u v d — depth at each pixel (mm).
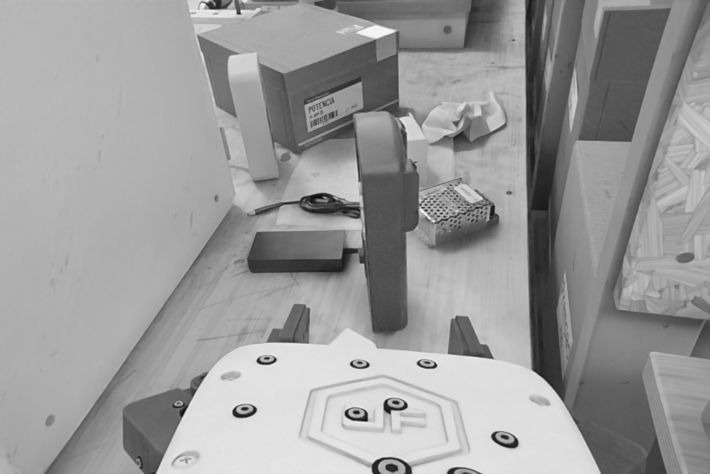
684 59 266
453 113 747
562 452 128
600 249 457
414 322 488
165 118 495
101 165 419
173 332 500
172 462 118
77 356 412
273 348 168
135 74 450
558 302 606
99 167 417
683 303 331
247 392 143
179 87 513
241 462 116
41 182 366
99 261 425
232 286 542
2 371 351
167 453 123
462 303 502
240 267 563
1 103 335
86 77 398
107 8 415
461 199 620
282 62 694
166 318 514
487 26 1068
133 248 464
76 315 407
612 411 424
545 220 912
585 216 500
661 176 286
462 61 945
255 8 1019
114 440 419
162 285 511
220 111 858
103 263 430
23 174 352
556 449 128
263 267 548
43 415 387
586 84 609
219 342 486
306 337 236
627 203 319
